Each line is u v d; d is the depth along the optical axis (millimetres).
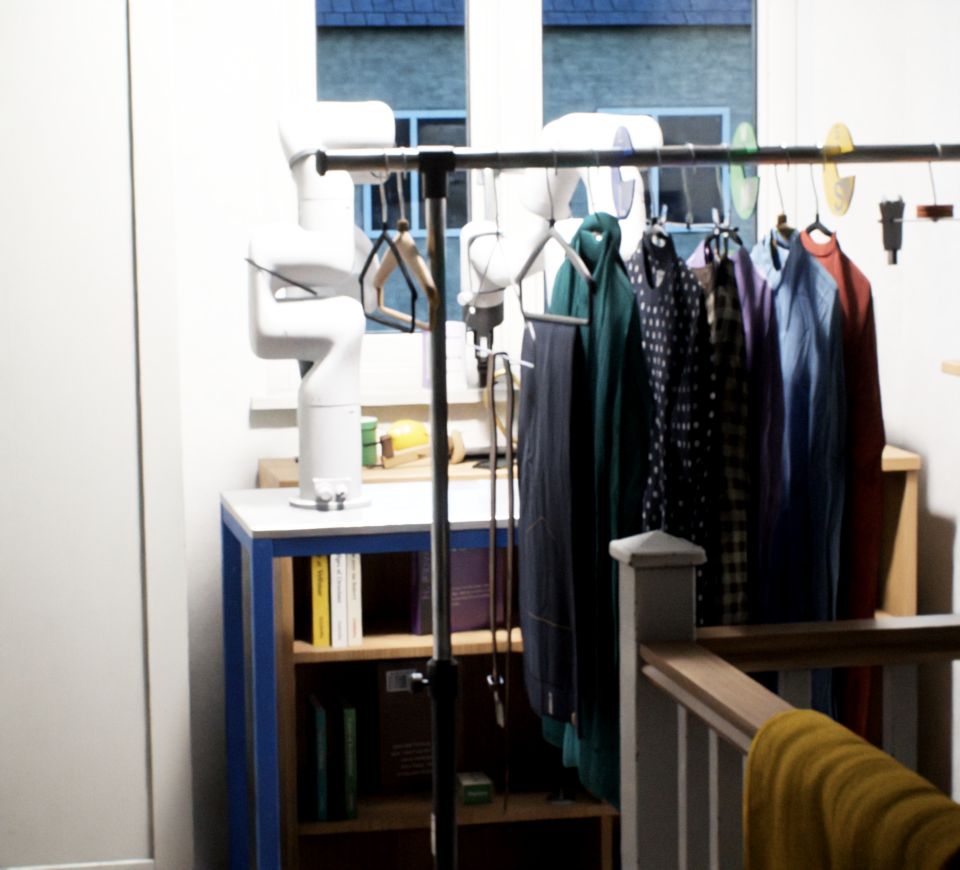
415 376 4575
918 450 4587
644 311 3114
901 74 4586
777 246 3160
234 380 4412
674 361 2987
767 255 3161
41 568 3821
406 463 4320
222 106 4357
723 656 2803
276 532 3623
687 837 2669
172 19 4324
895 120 4593
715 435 2956
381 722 4387
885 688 2876
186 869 3907
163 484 3836
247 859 4057
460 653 4236
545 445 3073
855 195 4594
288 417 4437
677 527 3001
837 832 2098
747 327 2990
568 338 2976
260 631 3634
